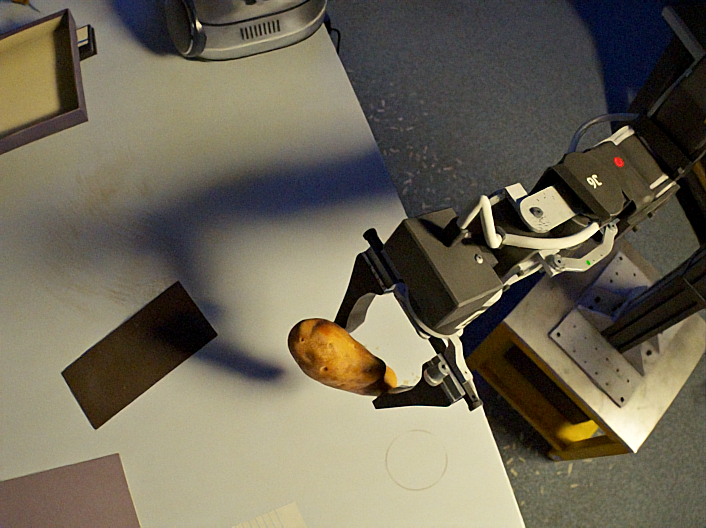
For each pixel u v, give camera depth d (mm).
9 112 729
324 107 753
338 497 581
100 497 571
